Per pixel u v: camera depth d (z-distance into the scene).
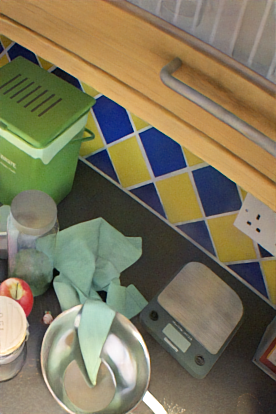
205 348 0.850
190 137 0.472
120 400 0.786
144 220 1.039
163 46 0.419
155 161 0.971
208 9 0.506
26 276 0.853
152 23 0.419
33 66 0.956
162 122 0.488
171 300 0.896
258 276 0.924
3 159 0.927
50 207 0.800
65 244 0.977
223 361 0.857
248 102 0.387
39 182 0.908
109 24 0.449
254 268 0.921
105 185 1.092
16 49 1.090
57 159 0.913
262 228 0.823
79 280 0.897
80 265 0.912
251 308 0.928
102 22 0.453
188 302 0.896
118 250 0.976
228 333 0.864
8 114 0.857
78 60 0.527
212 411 0.802
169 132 0.489
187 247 1.004
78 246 0.954
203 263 0.983
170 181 0.970
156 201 1.029
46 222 0.781
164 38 0.414
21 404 0.790
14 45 1.087
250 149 0.434
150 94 0.487
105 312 0.802
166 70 0.399
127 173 1.049
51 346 0.803
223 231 0.934
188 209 0.973
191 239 1.010
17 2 0.550
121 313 0.879
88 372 0.812
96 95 0.992
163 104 0.482
